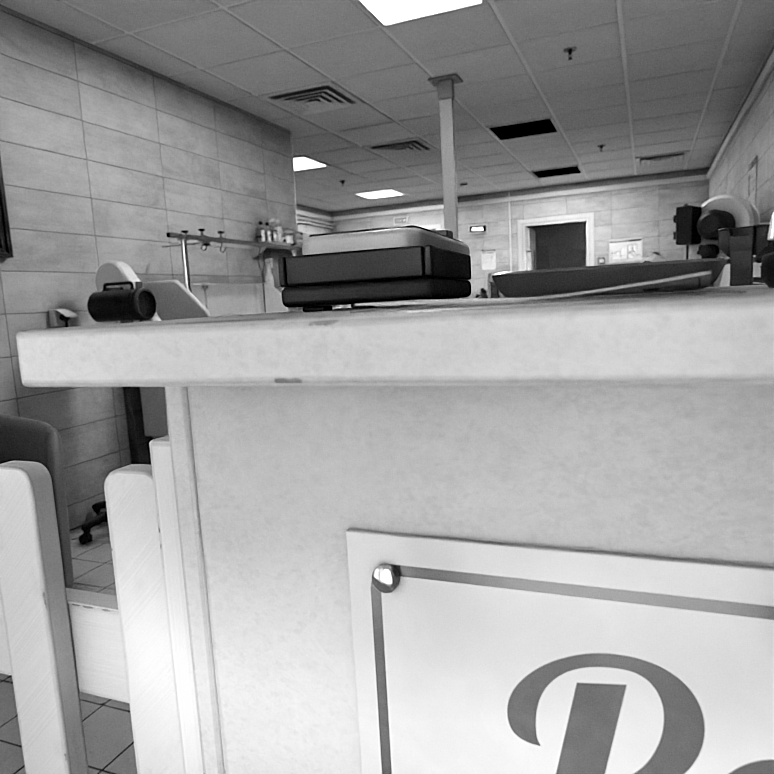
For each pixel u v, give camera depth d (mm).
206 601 377
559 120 5635
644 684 283
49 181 3268
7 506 458
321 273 363
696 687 275
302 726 362
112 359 265
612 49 4023
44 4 3033
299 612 352
